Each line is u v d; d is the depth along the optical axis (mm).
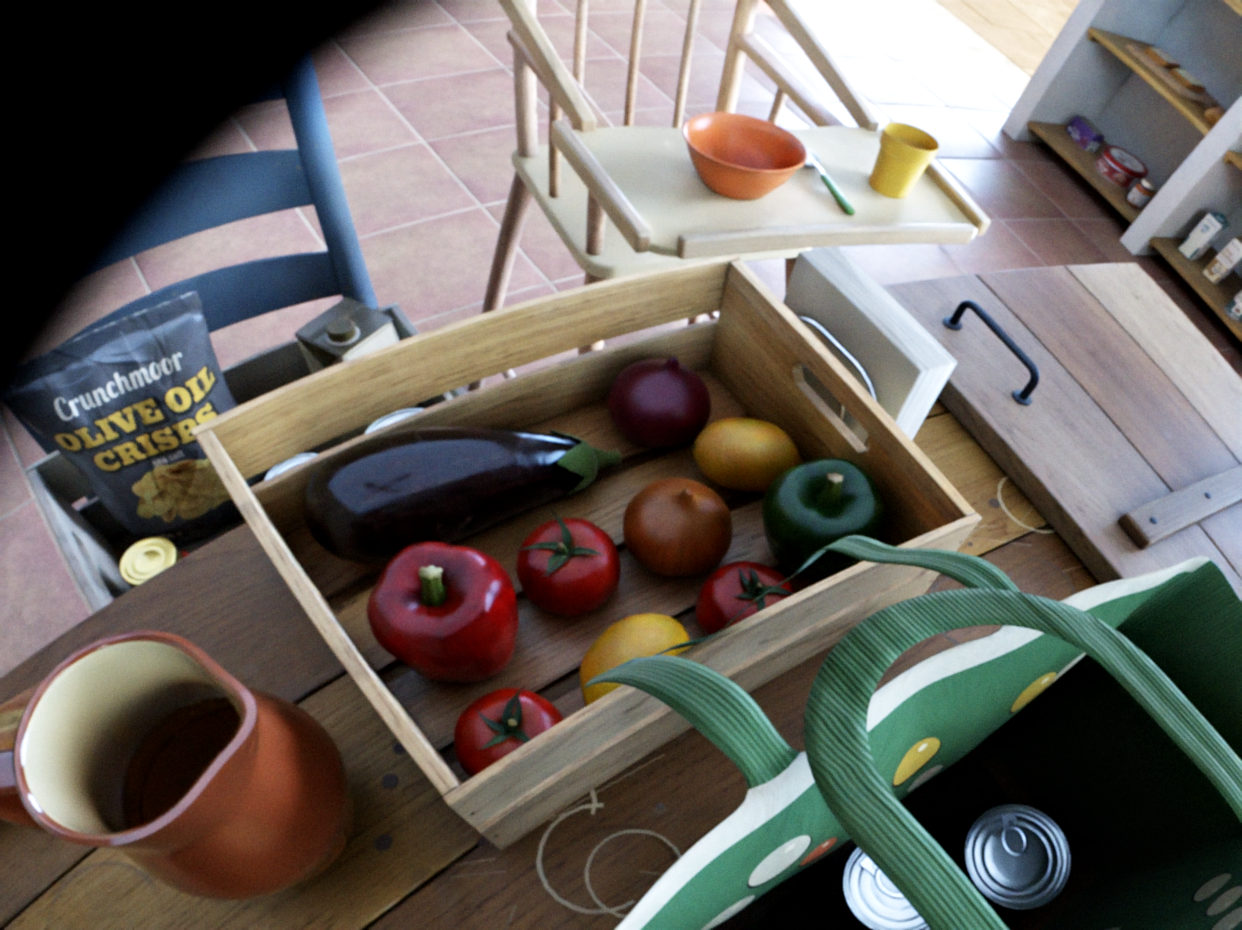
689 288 366
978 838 497
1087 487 603
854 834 210
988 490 585
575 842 394
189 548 449
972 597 253
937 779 523
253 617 299
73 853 234
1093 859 576
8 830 211
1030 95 1650
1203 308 2115
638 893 410
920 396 450
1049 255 1770
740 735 205
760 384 441
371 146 808
